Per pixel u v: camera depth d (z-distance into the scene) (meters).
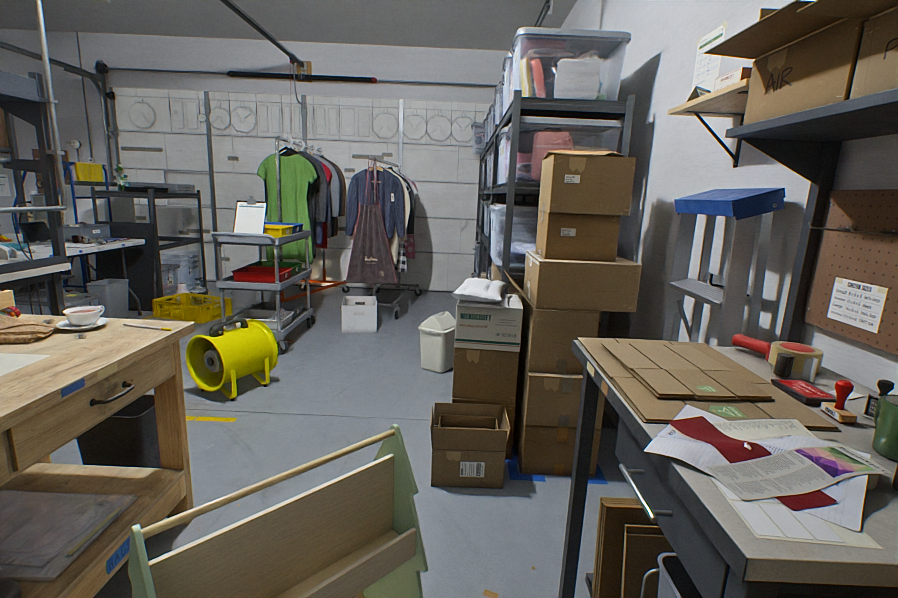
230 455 2.339
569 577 1.493
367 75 5.918
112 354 1.392
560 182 2.103
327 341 4.154
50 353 1.378
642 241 2.543
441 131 5.983
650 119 2.508
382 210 4.814
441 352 3.475
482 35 5.316
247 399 2.959
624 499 1.313
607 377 1.101
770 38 1.037
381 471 1.244
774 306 1.478
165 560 0.887
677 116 2.197
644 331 2.463
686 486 0.702
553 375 2.202
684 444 0.781
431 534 1.859
